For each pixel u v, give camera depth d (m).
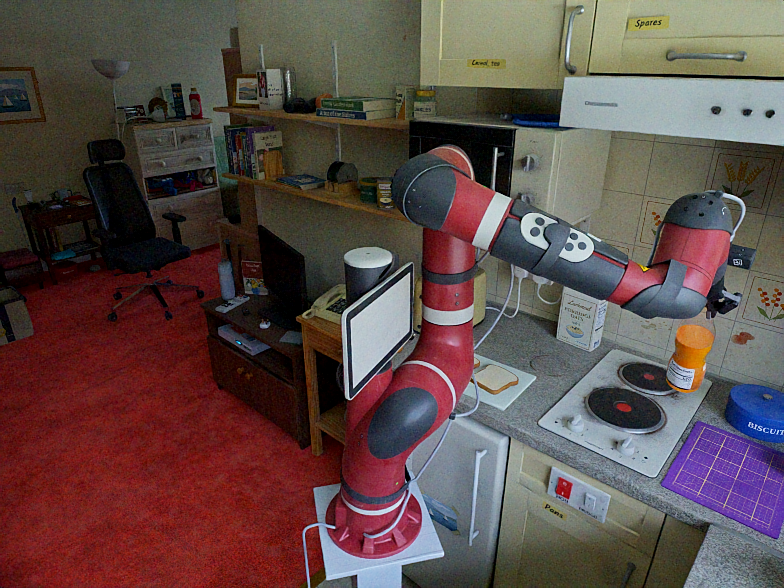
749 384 1.355
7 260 4.150
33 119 4.366
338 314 2.149
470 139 1.397
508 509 1.441
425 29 1.467
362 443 0.956
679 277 0.723
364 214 2.339
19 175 4.415
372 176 2.233
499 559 1.531
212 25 5.278
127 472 2.401
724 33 1.014
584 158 1.387
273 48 2.415
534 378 1.502
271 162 2.490
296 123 2.467
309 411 2.409
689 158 1.391
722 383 1.480
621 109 1.065
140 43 4.830
